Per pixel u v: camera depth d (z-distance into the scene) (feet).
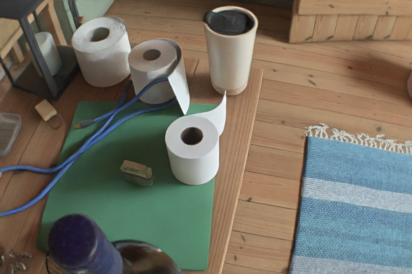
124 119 2.170
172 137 1.780
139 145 2.081
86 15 5.652
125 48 2.267
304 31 5.545
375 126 4.760
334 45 5.746
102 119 2.201
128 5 6.582
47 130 2.182
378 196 4.121
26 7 1.750
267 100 5.080
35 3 1.795
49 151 2.089
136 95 2.135
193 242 1.741
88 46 2.156
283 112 4.951
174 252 1.714
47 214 1.839
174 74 2.054
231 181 1.938
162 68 2.045
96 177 1.968
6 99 2.363
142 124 2.166
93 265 0.584
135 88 2.227
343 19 5.377
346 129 4.750
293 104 5.031
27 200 1.899
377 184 4.217
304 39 5.687
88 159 2.037
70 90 2.371
